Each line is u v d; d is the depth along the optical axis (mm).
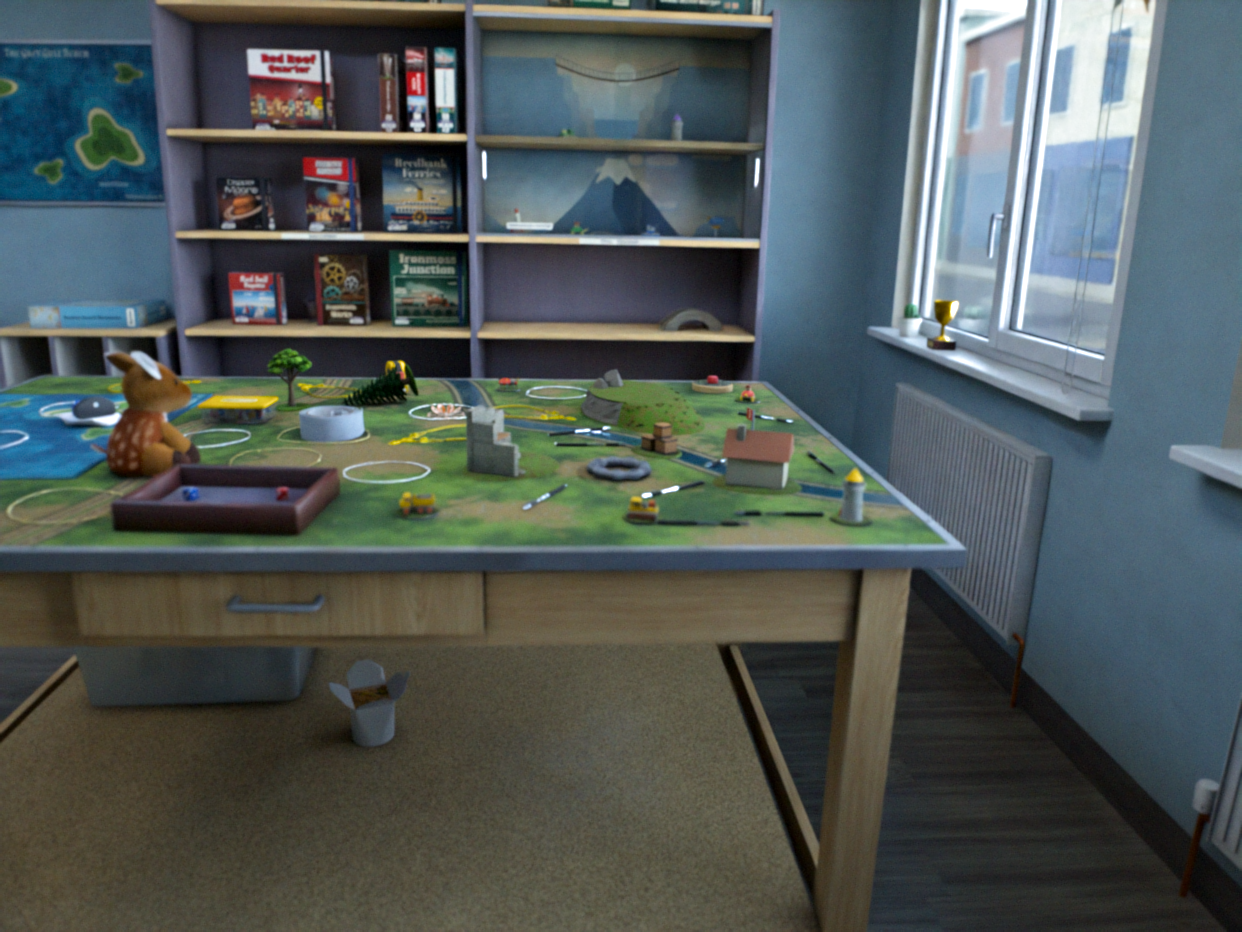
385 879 1532
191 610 1205
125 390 1428
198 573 1192
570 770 1851
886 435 3685
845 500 1308
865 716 1330
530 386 2252
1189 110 1886
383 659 2285
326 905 1469
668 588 1265
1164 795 1960
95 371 3679
